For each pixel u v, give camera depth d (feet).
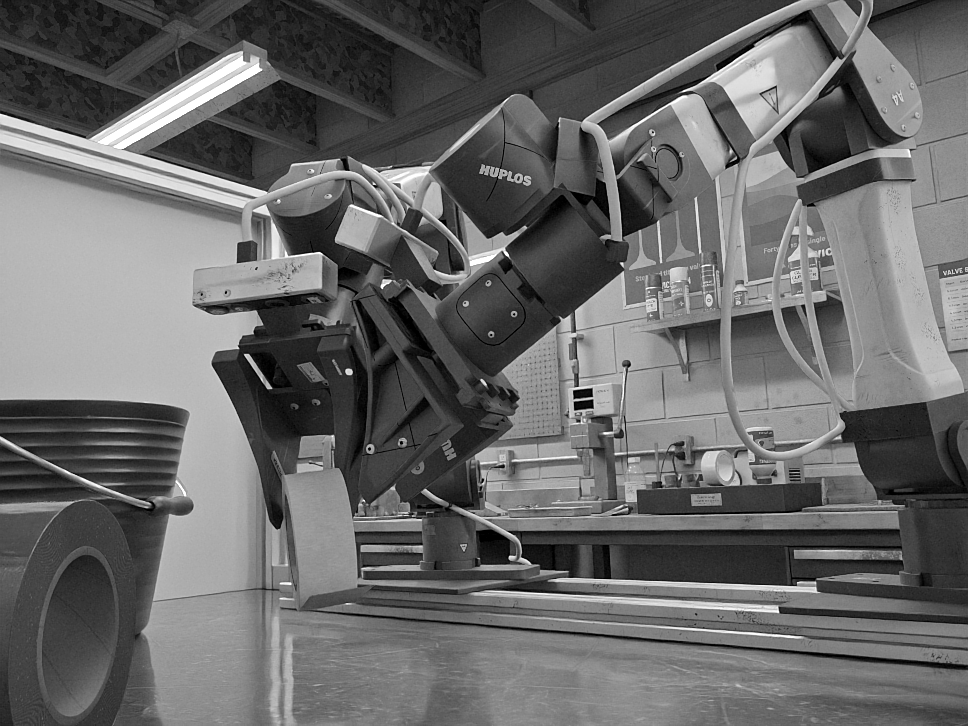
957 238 8.892
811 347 9.663
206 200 4.244
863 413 2.174
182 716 1.717
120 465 2.640
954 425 2.072
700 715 1.575
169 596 3.946
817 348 2.244
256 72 10.702
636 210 1.660
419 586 2.912
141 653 2.491
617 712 1.619
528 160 1.566
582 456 11.376
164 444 2.828
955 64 9.071
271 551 4.248
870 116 2.086
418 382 1.594
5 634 1.196
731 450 10.232
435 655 2.280
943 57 9.153
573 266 1.605
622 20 11.691
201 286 1.778
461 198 1.596
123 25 13.207
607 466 10.646
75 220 3.841
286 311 1.816
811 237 9.854
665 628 2.359
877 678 1.818
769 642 2.172
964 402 2.127
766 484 7.793
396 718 1.637
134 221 4.060
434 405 1.576
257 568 4.303
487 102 13.139
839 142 2.183
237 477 4.304
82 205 3.875
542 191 1.573
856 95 2.083
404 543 11.528
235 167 16.929
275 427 1.949
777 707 1.611
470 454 1.821
